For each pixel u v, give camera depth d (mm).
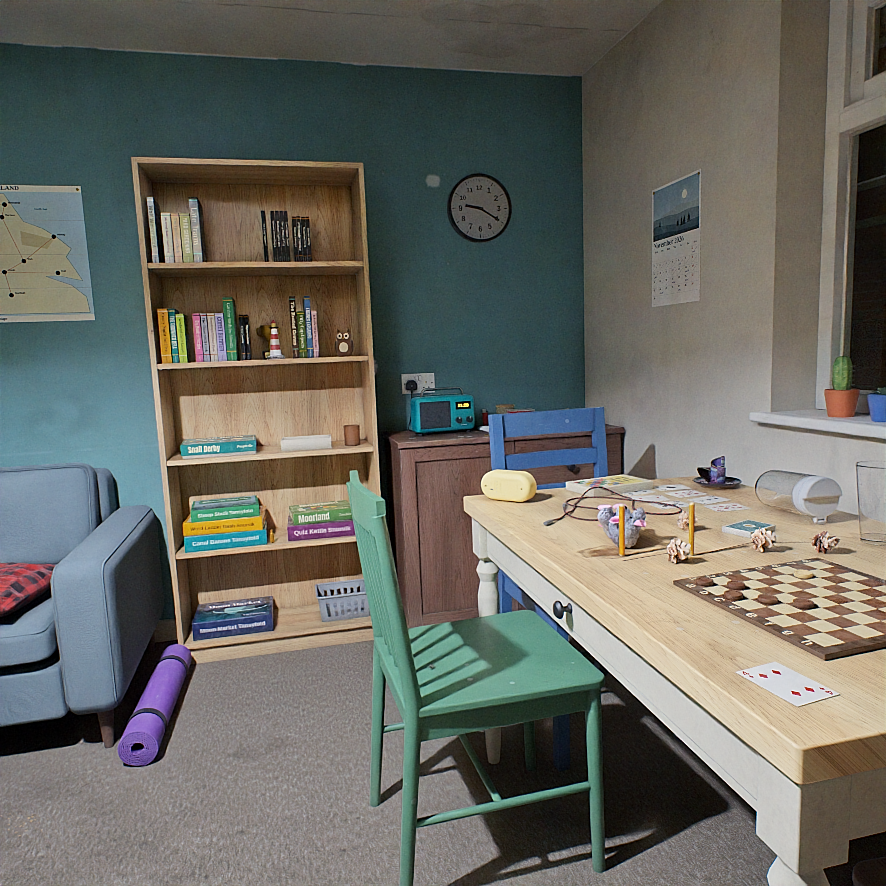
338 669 2528
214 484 2800
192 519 2564
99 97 2557
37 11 2264
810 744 662
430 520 2657
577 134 3004
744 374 2068
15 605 1941
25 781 1917
